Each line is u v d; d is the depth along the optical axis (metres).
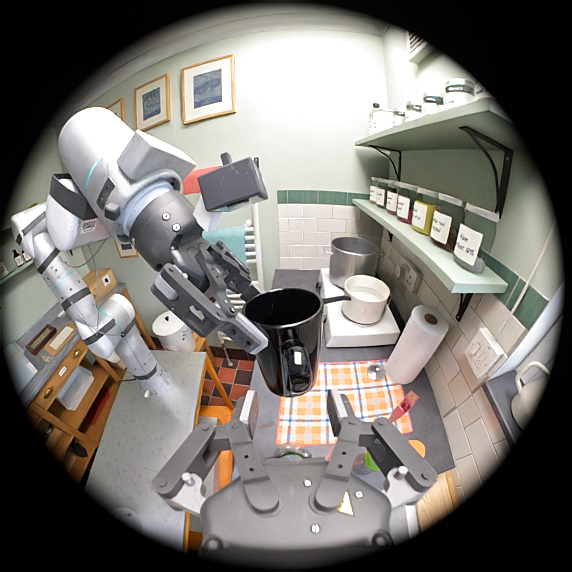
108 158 0.114
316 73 0.568
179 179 0.177
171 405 0.609
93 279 1.102
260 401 0.518
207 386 1.455
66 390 0.800
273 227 1.060
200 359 0.820
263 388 0.557
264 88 0.640
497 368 0.227
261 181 0.164
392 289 0.895
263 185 0.175
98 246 1.202
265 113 0.723
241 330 0.161
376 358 0.618
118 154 0.119
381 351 0.640
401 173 0.695
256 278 1.242
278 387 0.208
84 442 0.674
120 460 0.357
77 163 0.106
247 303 0.215
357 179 0.871
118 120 0.127
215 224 0.184
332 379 0.569
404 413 0.417
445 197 0.305
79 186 0.123
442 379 0.428
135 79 0.527
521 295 0.184
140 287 1.385
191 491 0.053
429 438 0.331
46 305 0.842
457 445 0.263
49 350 0.634
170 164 0.153
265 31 0.424
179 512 0.266
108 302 0.475
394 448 0.069
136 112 0.648
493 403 0.202
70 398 0.763
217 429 0.101
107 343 0.404
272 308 0.244
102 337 0.392
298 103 0.681
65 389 0.795
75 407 0.712
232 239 1.004
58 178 0.127
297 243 1.090
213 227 0.182
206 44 0.458
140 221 0.142
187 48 0.458
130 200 0.138
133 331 0.536
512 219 0.200
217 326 0.143
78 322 0.351
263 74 0.590
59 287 0.300
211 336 1.583
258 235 1.008
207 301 0.142
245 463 0.068
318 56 0.504
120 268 1.303
